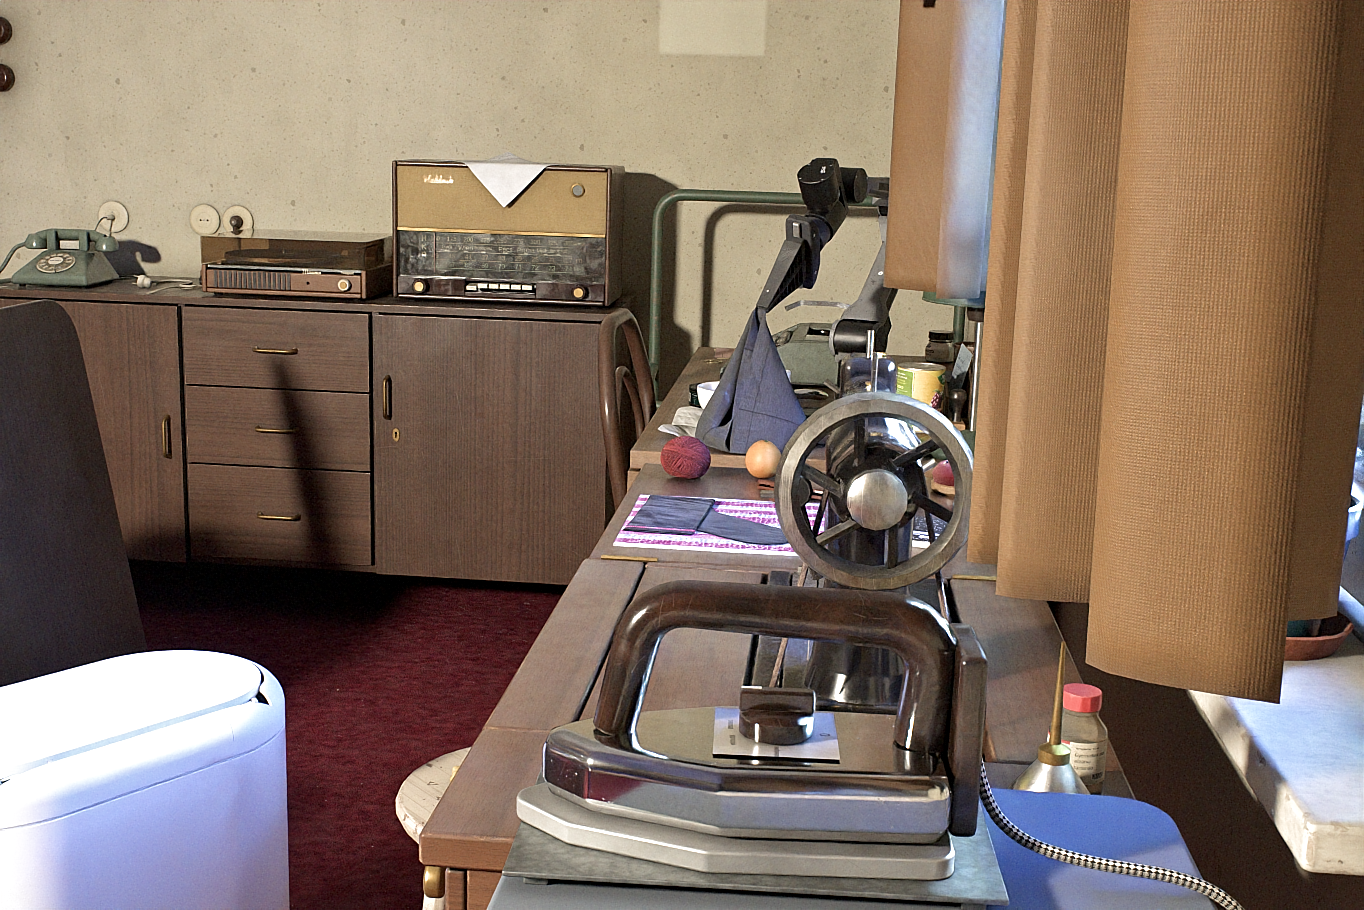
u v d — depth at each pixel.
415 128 4.016
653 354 3.761
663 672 1.321
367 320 3.642
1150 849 0.815
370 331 3.663
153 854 1.608
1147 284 0.548
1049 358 0.643
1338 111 0.600
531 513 3.696
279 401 3.703
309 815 2.798
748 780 0.748
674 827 0.762
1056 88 0.623
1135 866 0.768
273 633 3.780
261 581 4.201
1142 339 0.551
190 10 4.013
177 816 1.624
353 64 3.999
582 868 0.751
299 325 3.660
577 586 1.560
